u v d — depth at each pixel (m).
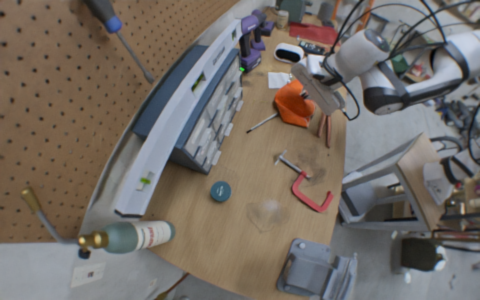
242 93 0.591
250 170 0.500
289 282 0.308
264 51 0.732
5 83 0.070
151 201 0.482
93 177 0.251
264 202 0.459
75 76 0.163
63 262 0.192
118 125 0.286
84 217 0.256
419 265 0.673
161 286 0.743
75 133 0.195
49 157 0.155
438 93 0.176
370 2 1.240
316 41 0.760
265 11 0.961
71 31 0.124
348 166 1.352
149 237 0.303
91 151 0.236
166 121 0.254
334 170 0.476
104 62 0.203
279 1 0.877
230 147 0.535
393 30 1.396
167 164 0.529
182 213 0.462
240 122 0.570
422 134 0.528
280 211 0.445
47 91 0.128
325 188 0.457
